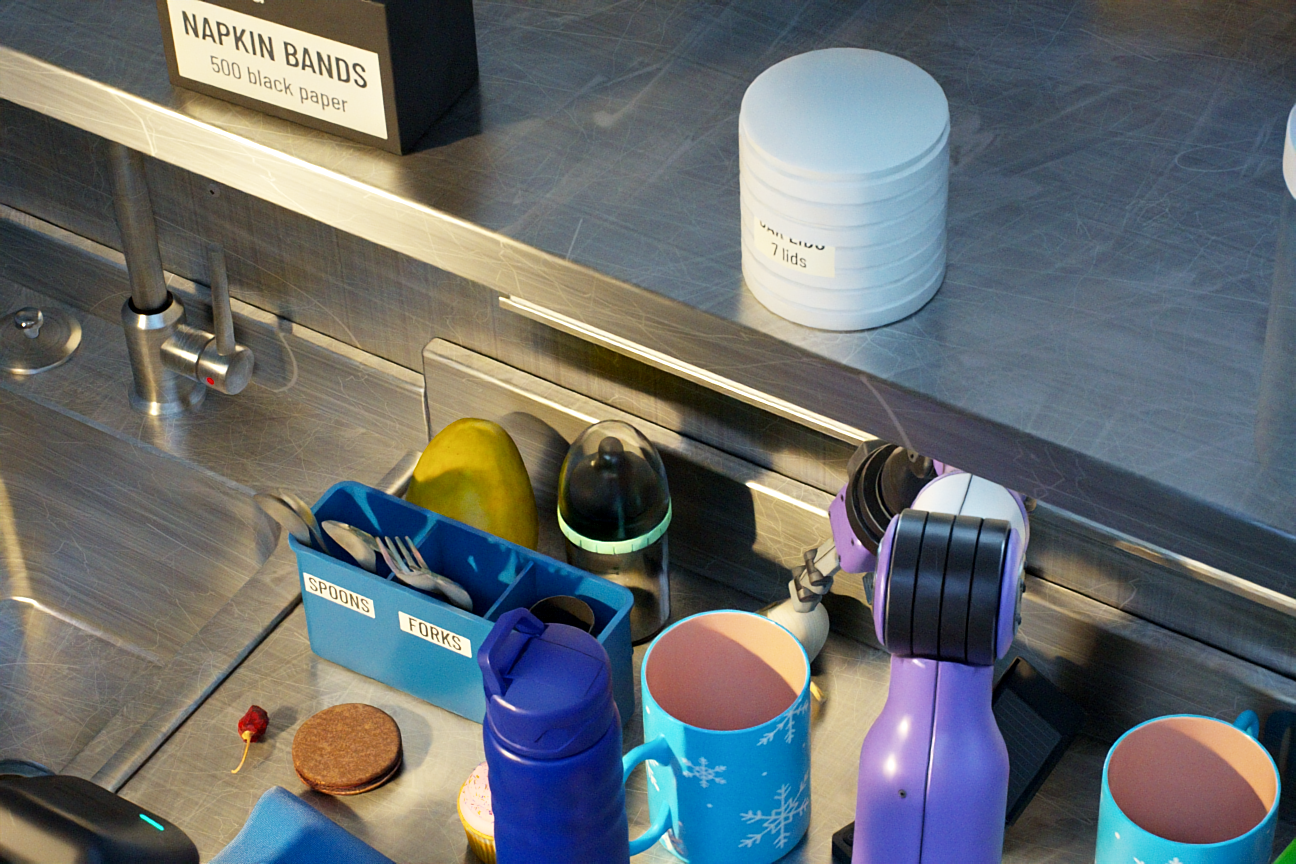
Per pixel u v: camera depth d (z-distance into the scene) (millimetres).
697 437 1993
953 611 1406
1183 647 1849
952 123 1482
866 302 1368
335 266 2090
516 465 2005
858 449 1773
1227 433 1324
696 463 1980
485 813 1850
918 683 1433
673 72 1519
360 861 1864
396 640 1947
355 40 1444
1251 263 1402
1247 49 1515
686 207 1445
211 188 2109
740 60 1524
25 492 2267
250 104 1507
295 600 2046
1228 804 1815
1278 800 1737
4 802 1305
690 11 1554
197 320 2187
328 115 1485
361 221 1483
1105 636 1869
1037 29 1533
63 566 2294
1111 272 1401
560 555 2064
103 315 2246
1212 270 1399
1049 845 1875
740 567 2018
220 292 2081
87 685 2274
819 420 1902
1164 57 1513
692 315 1396
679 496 2008
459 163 1474
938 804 1438
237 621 2033
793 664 1851
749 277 1395
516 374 2043
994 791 1448
